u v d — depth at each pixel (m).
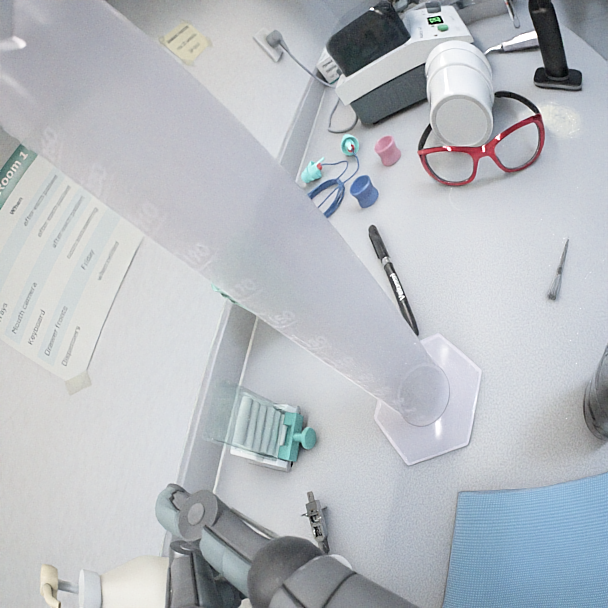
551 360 0.141
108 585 0.150
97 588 0.141
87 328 0.262
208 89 0.417
